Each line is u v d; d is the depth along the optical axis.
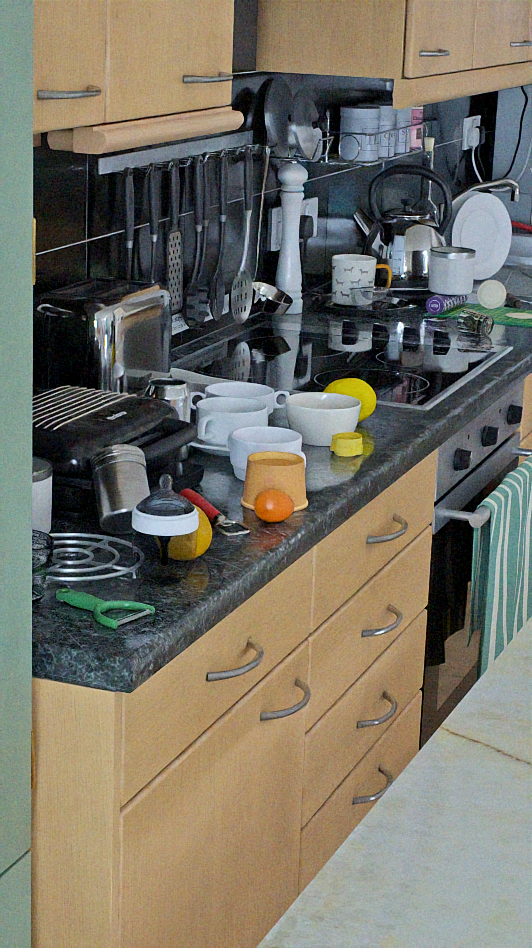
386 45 3.545
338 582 2.621
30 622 1.898
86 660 1.939
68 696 1.958
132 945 2.072
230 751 2.291
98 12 2.287
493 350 3.526
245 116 3.626
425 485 2.995
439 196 4.998
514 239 5.096
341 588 2.638
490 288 3.955
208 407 2.778
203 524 2.222
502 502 3.203
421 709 3.167
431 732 3.245
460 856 1.963
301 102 3.708
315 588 2.526
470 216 4.293
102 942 2.016
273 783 2.464
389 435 2.876
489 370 3.371
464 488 3.240
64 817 1.996
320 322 3.764
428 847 1.980
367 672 2.824
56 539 2.303
